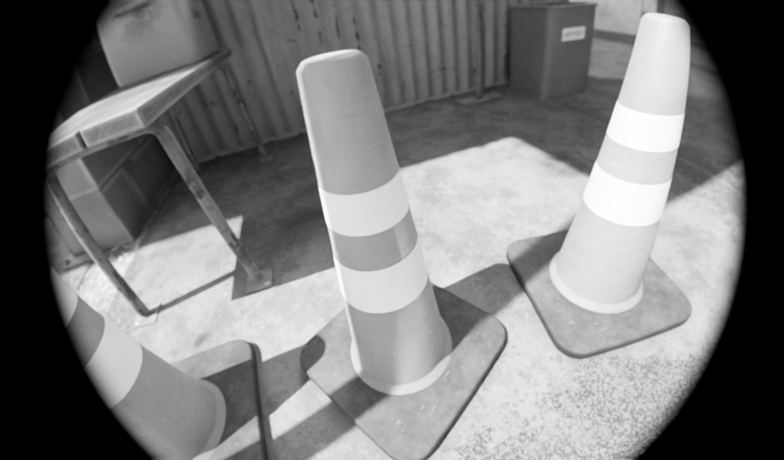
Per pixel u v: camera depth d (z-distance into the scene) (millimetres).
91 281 769
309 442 404
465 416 408
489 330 490
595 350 431
